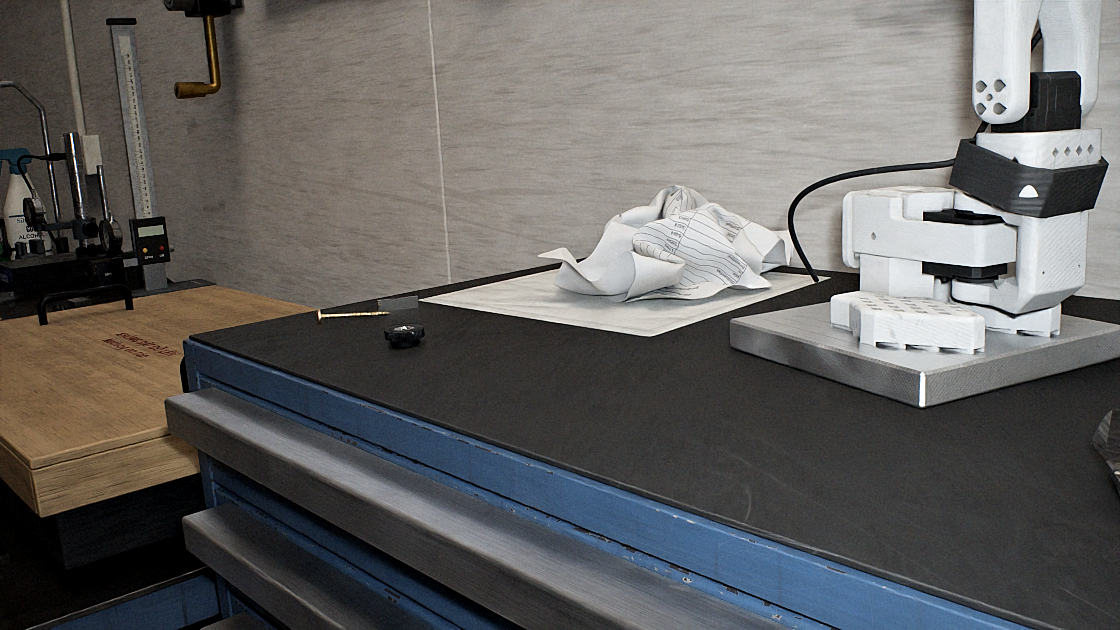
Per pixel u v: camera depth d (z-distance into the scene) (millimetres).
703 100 870
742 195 858
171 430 635
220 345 648
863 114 757
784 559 317
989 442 395
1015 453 381
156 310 1291
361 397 515
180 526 818
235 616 685
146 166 1573
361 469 488
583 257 1024
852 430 419
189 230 1806
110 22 1506
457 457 450
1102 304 625
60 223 1978
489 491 441
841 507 342
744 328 551
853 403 455
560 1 981
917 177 733
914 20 712
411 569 501
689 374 519
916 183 735
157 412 824
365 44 1257
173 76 1737
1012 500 338
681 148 899
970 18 681
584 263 779
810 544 315
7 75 2577
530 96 1040
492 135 1099
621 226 775
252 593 580
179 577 762
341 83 1317
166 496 807
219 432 572
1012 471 364
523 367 551
